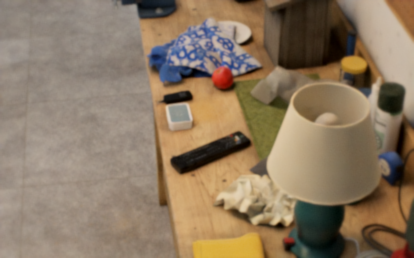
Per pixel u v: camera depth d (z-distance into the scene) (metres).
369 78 2.251
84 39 4.329
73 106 3.827
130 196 3.312
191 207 1.911
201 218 1.881
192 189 1.963
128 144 3.591
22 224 3.176
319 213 1.700
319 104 1.700
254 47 2.497
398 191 1.831
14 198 3.300
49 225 3.172
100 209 3.248
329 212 1.701
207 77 2.361
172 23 2.619
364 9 2.330
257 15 2.662
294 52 2.360
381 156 1.971
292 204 1.915
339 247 1.782
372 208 1.907
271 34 2.393
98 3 4.659
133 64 4.125
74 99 3.874
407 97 2.060
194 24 2.613
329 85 1.654
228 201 1.884
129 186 3.362
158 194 3.253
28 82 3.994
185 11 2.684
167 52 2.426
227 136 2.097
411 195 1.943
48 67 4.105
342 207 1.726
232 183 1.941
